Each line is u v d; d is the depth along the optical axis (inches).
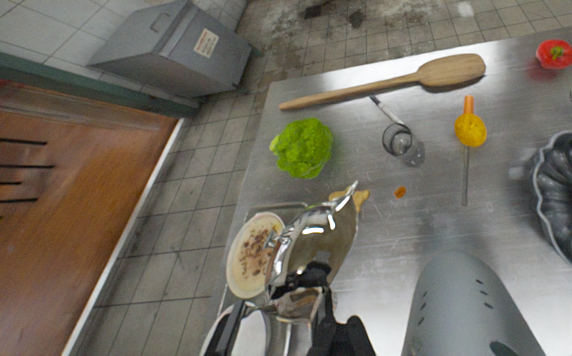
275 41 78.40
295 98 24.94
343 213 6.99
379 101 22.14
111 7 51.82
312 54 71.39
